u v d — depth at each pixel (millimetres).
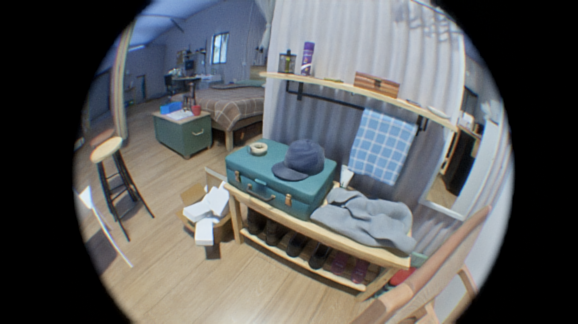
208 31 3617
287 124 986
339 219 675
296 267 976
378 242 592
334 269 812
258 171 701
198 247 977
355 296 818
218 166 1782
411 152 712
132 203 1116
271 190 699
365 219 647
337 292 844
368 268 845
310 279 913
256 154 795
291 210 695
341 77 736
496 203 445
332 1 553
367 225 629
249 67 3653
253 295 788
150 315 455
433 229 793
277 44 779
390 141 610
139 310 434
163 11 2431
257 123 2450
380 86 550
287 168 707
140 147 1948
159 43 4853
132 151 1832
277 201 710
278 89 915
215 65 4041
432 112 504
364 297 732
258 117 2330
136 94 4624
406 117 661
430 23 370
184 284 738
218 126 1987
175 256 873
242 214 1286
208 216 1019
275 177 680
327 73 751
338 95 782
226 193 992
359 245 611
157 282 675
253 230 957
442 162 626
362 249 596
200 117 1746
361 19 551
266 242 927
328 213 678
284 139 1034
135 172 1473
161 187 1372
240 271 902
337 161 940
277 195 695
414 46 496
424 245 848
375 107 715
